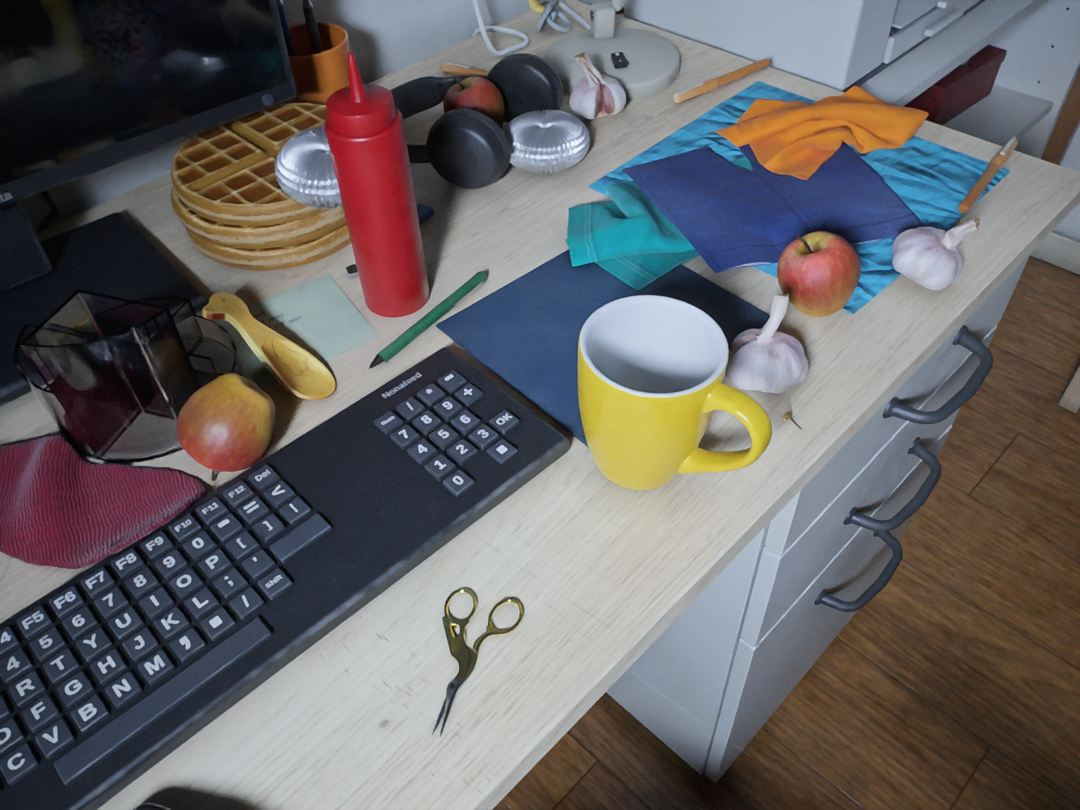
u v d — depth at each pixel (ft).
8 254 2.333
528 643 1.650
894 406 2.472
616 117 3.030
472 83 2.827
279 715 1.571
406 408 1.999
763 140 2.844
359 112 1.926
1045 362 5.536
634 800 3.782
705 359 1.787
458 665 1.624
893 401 2.470
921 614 4.345
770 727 3.980
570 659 1.623
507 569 1.766
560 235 2.559
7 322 2.292
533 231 2.578
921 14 3.385
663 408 1.616
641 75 3.114
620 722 4.024
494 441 1.931
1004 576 4.476
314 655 1.650
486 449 1.918
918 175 2.691
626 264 2.421
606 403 1.658
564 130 2.746
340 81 2.850
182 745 1.540
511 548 1.801
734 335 2.212
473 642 1.656
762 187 2.602
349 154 1.974
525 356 2.189
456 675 1.600
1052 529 4.663
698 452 1.804
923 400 2.812
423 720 1.553
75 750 1.473
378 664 1.632
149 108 2.266
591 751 3.936
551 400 2.078
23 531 1.847
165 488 1.935
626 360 1.894
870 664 4.172
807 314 2.236
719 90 3.135
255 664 1.581
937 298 2.294
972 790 3.756
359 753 1.517
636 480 1.829
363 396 2.127
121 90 2.196
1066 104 5.431
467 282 2.372
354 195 2.057
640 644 1.668
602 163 2.825
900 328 2.219
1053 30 4.934
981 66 4.909
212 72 2.328
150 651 1.604
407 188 2.097
